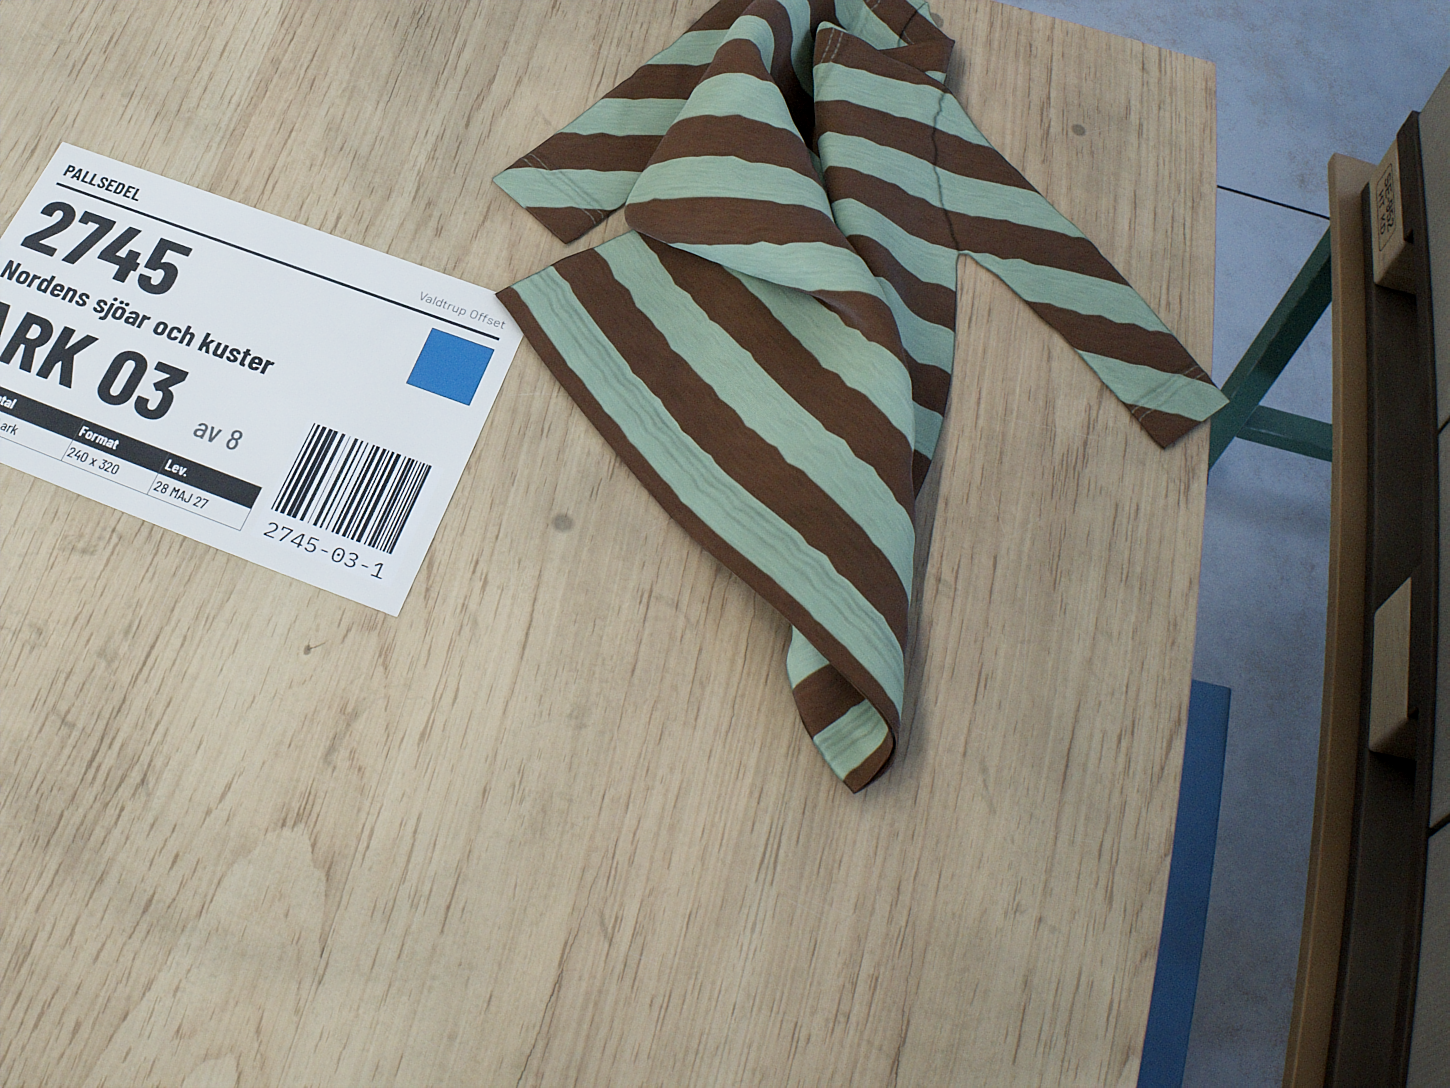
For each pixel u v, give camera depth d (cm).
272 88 85.3
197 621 70.6
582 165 82.6
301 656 69.9
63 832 65.8
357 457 74.6
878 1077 60.3
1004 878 64.4
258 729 68.2
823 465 72.5
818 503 71.6
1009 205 81.6
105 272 79.5
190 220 81.0
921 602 71.0
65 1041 61.4
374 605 71.0
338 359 77.2
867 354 74.4
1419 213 170.7
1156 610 70.5
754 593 71.3
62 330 77.9
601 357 77.1
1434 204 168.3
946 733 67.8
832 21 87.2
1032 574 71.6
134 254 80.0
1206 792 155.2
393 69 86.0
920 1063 60.5
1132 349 77.3
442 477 74.1
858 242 77.6
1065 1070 60.1
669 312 78.3
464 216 81.3
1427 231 169.1
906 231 80.0
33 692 68.9
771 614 70.8
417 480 74.0
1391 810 147.3
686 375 76.5
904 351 76.5
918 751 67.4
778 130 79.7
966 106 85.2
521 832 65.9
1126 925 63.1
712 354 76.7
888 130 82.6
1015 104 85.3
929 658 69.6
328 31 87.2
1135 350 77.3
